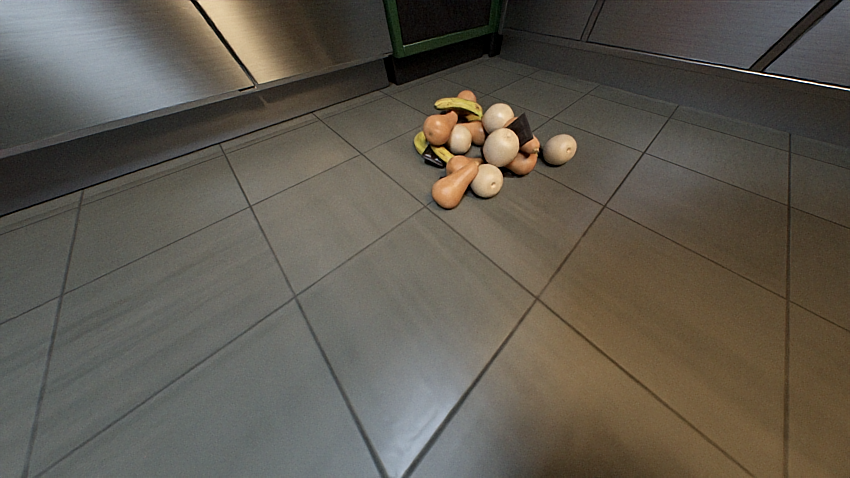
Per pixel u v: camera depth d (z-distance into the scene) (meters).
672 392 0.243
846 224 0.388
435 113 0.683
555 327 0.286
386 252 0.362
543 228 0.390
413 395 0.244
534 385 0.248
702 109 0.674
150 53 0.396
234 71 0.483
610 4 0.652
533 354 0.267
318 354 0.270
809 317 0.290
